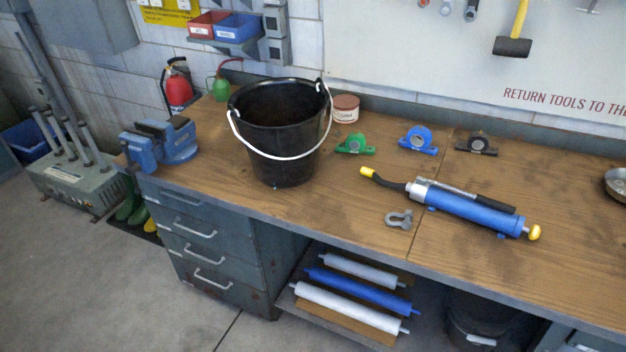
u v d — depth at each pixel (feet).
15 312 6.287
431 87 4.601
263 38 5.309
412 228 3.508
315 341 5.679
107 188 7.720
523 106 4.257
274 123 4.339
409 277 5.658
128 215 7.760
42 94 8.570
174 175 4.276
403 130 4.773
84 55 7.363
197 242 5.133
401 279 5.637
